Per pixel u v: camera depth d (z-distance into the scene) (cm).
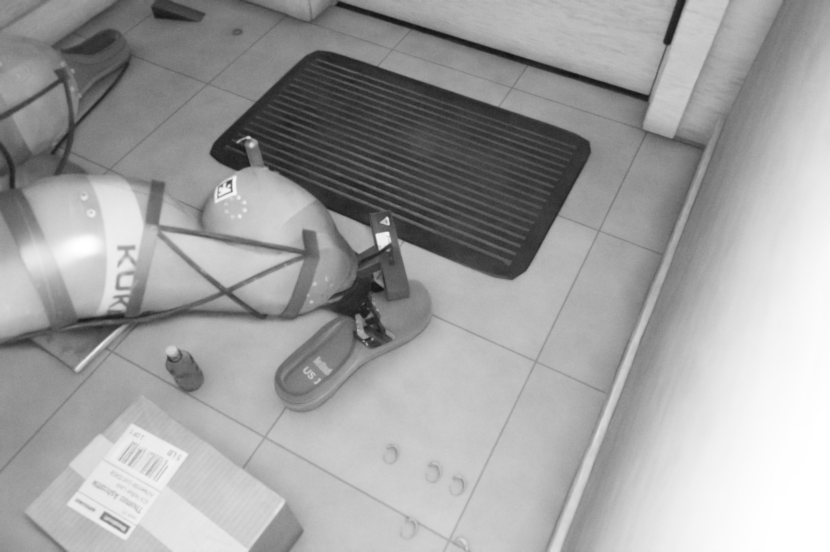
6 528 86.5
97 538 72.3
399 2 152.1
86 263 54.9
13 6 141.1
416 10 151.3
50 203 54.4
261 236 68.1
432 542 84.9
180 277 60.8
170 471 76.7
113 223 56.3
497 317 105.7
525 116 134.8
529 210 119.1
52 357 102.0
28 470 91.2
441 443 93.0
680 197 121.1
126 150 130.2
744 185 51.9
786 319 23.4
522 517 86.7
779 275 27.3
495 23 143.4
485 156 127.7
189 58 148.3
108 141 131.8
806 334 20.4
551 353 101.6
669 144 129.8
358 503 88.0
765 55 90.7
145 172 126.4
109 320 60.9
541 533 85.5
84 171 98.6
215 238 60.6
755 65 103.2
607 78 139.8
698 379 35.5
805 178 30.3
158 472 76.6
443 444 92.9
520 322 105.1
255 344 103.1
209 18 157.8
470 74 143.8
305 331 104.4
